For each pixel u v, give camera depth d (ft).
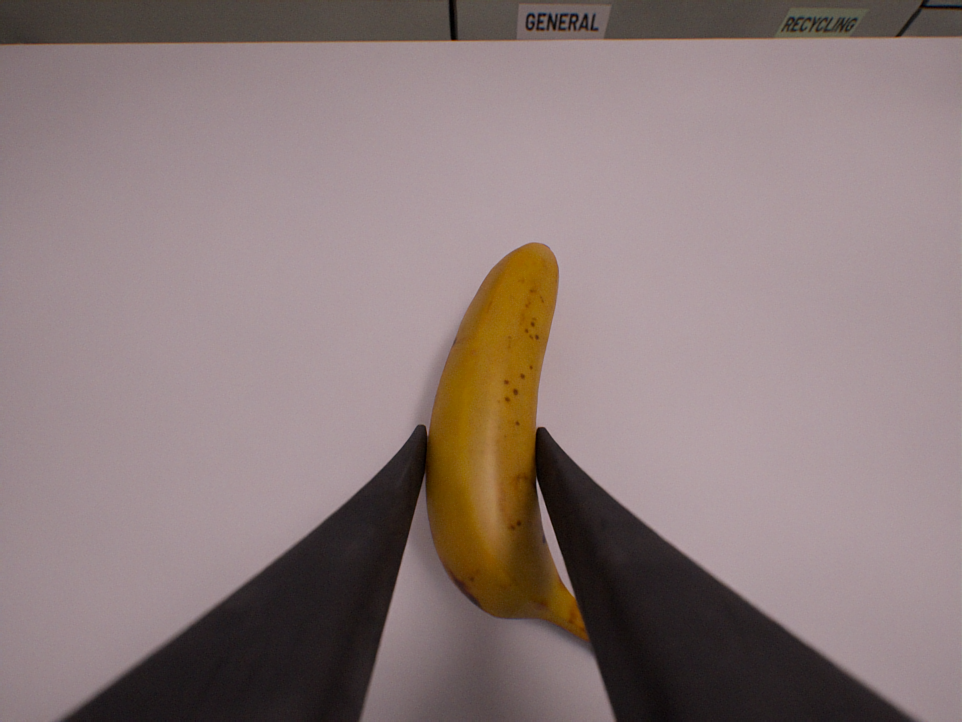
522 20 1.374
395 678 0.350
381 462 0.450
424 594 0.384
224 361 0.508
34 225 0.619
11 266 0.573
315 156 0.751
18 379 0.481
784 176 0.794
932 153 0.870
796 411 0.512
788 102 0.963
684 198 0.739
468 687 0.349
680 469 0.463
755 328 0.582
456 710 0.340
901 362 0.562
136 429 0.456
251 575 0.385
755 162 0.816
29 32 1.234
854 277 0.649
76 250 0.596
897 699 0.360
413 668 0.354
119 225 0.628
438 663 0.357
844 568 0.415
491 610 0.316
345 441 0.461
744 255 0.664
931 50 1.185
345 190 0.702
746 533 0.429
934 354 0.573
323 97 0.866
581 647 0.368
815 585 0.406
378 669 0.352
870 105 0.976
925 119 0.952
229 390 0.487
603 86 0.959
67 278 0.567
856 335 0.584
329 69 0.935
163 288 0.566
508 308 0.424
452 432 0.354
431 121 0.836
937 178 0.818
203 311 0.548
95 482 0.423
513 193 0.721
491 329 0.407
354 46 1.006
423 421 0.479
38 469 0.427
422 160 0.761
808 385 0.534
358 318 0.555
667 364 0.540
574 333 0.560
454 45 1.038
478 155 0.779
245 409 0.475
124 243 0.608
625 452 0.471
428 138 0.802
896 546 0.430
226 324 0.539
